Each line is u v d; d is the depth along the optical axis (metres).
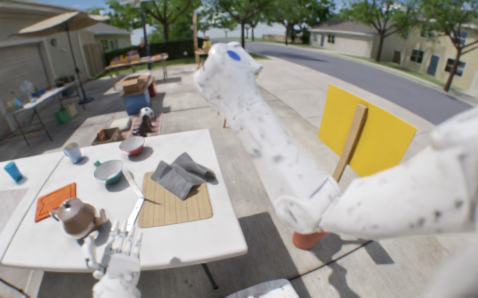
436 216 0.110
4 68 2.415
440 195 0.108
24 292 0.562
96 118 3.002
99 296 0.158
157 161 0.801
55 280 0.719
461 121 0.107
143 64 9.206
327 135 0.840
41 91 2.396
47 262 0.334
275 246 1.135
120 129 2.479
